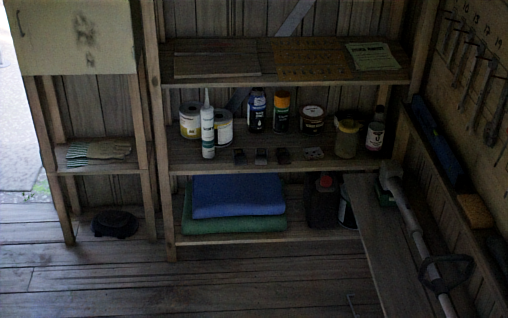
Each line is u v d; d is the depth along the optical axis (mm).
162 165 2153
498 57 1492
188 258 2496
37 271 2419
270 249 2550
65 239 2512
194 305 2300
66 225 2462
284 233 2462
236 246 2560
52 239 2567
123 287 2364
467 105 1683
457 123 1756
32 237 2574
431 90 1957
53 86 2273
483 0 1565
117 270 2434
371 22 2254
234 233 2455
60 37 1924
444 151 1730
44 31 1906
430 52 2008
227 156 2257
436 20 1946
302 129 2385
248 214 2390
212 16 2189
